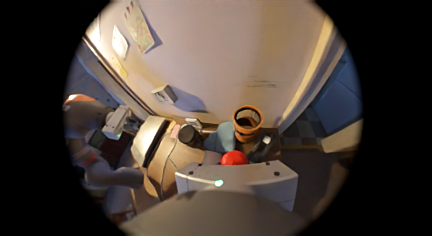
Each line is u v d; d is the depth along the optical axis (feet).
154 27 0.322
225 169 0.255
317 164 1.156
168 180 0.795
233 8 0.204
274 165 0.198
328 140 1.153
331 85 1.128
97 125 0.315
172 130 1.448
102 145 2.856
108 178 0.530
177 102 1.194
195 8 0.228
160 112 1.910
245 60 0.457
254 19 0.224
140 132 1.551
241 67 0.512
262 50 0.355
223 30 0.327
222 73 0.606
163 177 0.835
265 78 0.508
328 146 1.095
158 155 1.130
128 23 0.242
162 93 0.904
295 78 0.385
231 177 0.193
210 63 0.556
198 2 0.197
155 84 0.950
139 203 0.795
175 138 1.295
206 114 1.241
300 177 1.266
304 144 1.866
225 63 0.525
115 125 0.446
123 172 0.936
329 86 1.306
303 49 0.219
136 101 4.148
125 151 4.739
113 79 2.213
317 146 1.495
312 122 2.144
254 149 0.739
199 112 1.252
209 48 0.452
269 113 0.804
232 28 0.304
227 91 0.754
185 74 0.705
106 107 0.424
